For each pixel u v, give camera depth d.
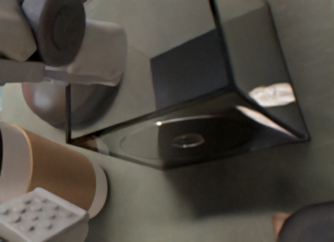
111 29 0.067
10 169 0.171
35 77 0.054
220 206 0.160
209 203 0.166
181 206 0.179
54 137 0.286
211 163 0.170
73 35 0.056
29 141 0.187
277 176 0.140
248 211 0.147
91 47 0.062
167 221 0.184
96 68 0.065
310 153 0.134
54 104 0.240
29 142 0.187
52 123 0.272
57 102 0.238
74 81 0.063
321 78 0.138
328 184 0.129
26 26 0.050
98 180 0.218
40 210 0.085
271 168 0.143
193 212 0.172
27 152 0.182
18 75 0.051
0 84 0.051
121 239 0.207
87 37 0.061
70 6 0.053
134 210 0.204
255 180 0.148
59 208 0.087
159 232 0.187
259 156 0.149
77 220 0.083
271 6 0.159
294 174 0.136
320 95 0.136
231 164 0.160
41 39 0.052
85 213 0.085
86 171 0.210
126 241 0.204
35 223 0.079
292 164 0.137
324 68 0.138
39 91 0.244
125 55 0.072
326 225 0.075
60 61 0.056
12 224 0.078
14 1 0.052
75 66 0.060
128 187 0.212
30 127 0.321
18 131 0.192
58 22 0.052
